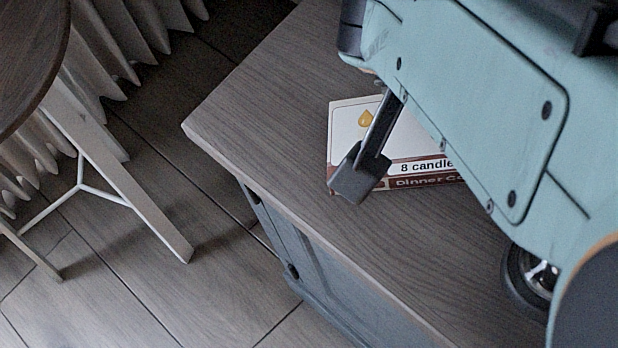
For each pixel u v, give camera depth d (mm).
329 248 721
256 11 1527
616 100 135
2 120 940
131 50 1572
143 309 1430
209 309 1365
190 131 836
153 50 1623
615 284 110
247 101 812
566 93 150
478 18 188
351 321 1102
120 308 1455
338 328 1215
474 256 652
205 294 1379
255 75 818
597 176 140
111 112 1623
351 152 404
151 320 1414
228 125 814
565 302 123
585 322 117
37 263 1450
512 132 170
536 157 159
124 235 1505
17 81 950
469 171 193
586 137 143
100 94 1620
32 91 915
